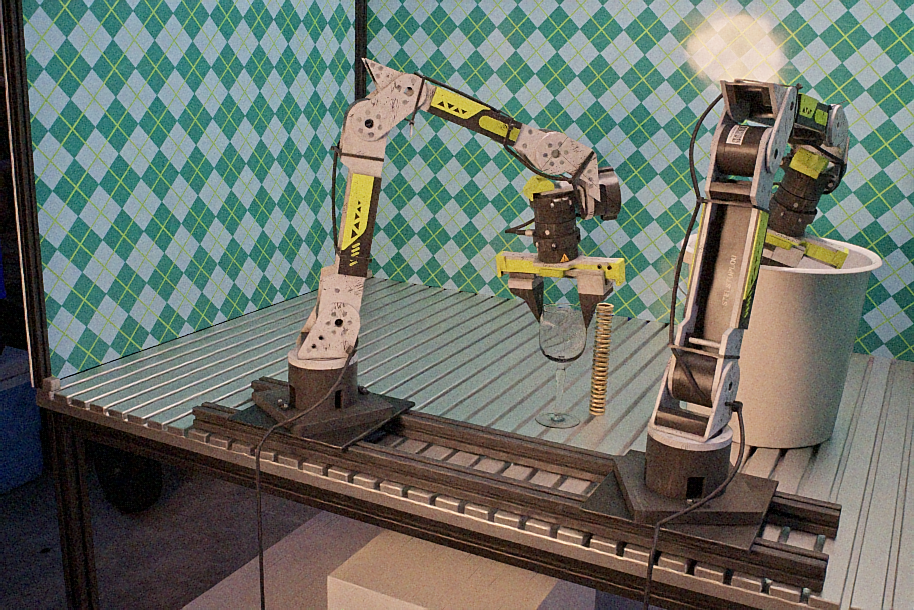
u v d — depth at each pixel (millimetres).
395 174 2116
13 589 2238
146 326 1630
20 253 1378
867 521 1091
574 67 1869
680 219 1839
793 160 1219
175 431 1305
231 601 1833
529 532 1073
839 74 1647
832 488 1193
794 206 1245
